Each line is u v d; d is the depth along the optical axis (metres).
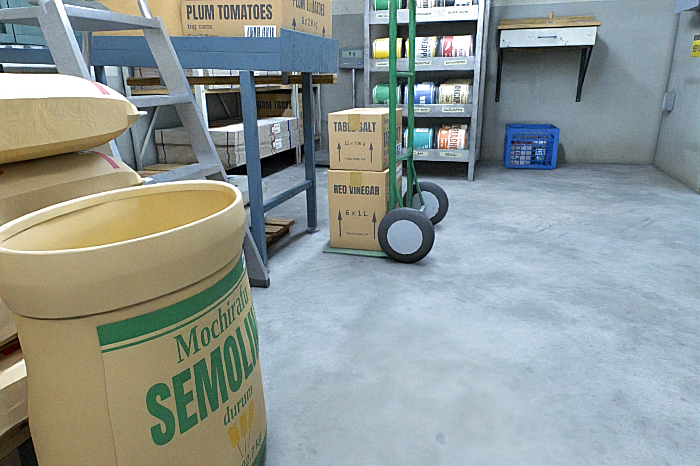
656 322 1.272
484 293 1.456
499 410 0.945
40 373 0.529
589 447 0.848
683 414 0.927
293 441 0.872
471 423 0.911
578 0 3.297
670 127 3.166
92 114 0.750
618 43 3.303
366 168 1.713
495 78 3.594
